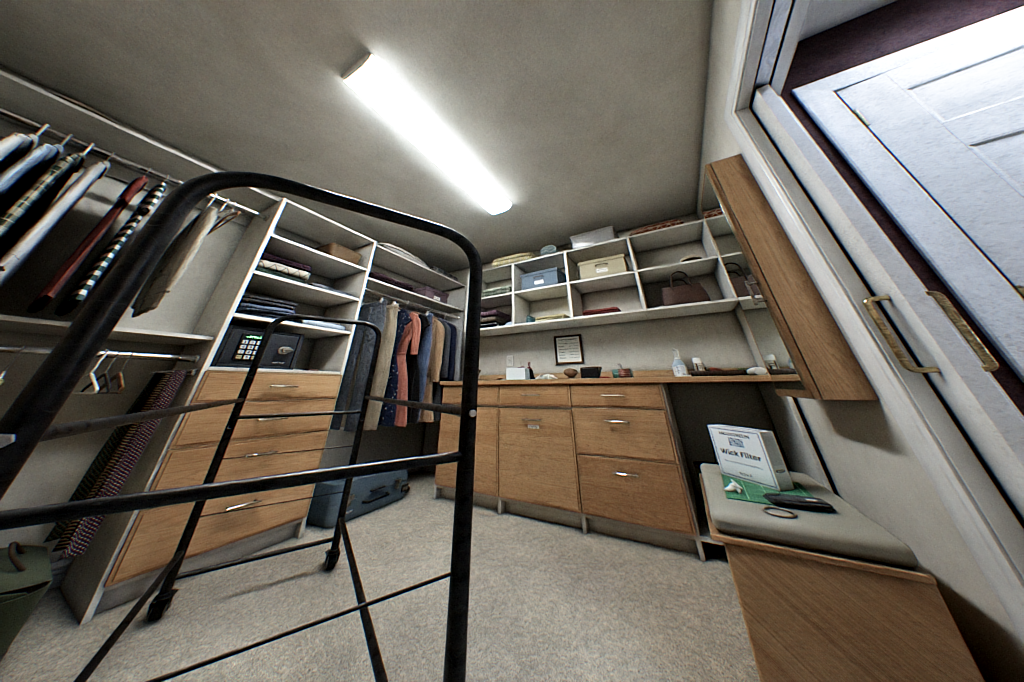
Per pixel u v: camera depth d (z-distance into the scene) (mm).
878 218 816
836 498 838
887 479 776
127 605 967
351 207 544
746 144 1047
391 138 1591
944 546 638
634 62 1225
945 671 524
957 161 776
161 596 908
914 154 831
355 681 712
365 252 2200
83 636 847
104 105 1396
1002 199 708
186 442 1144
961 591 625
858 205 727
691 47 1172
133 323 1365
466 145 1640
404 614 921
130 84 1300
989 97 785
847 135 926
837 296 756
